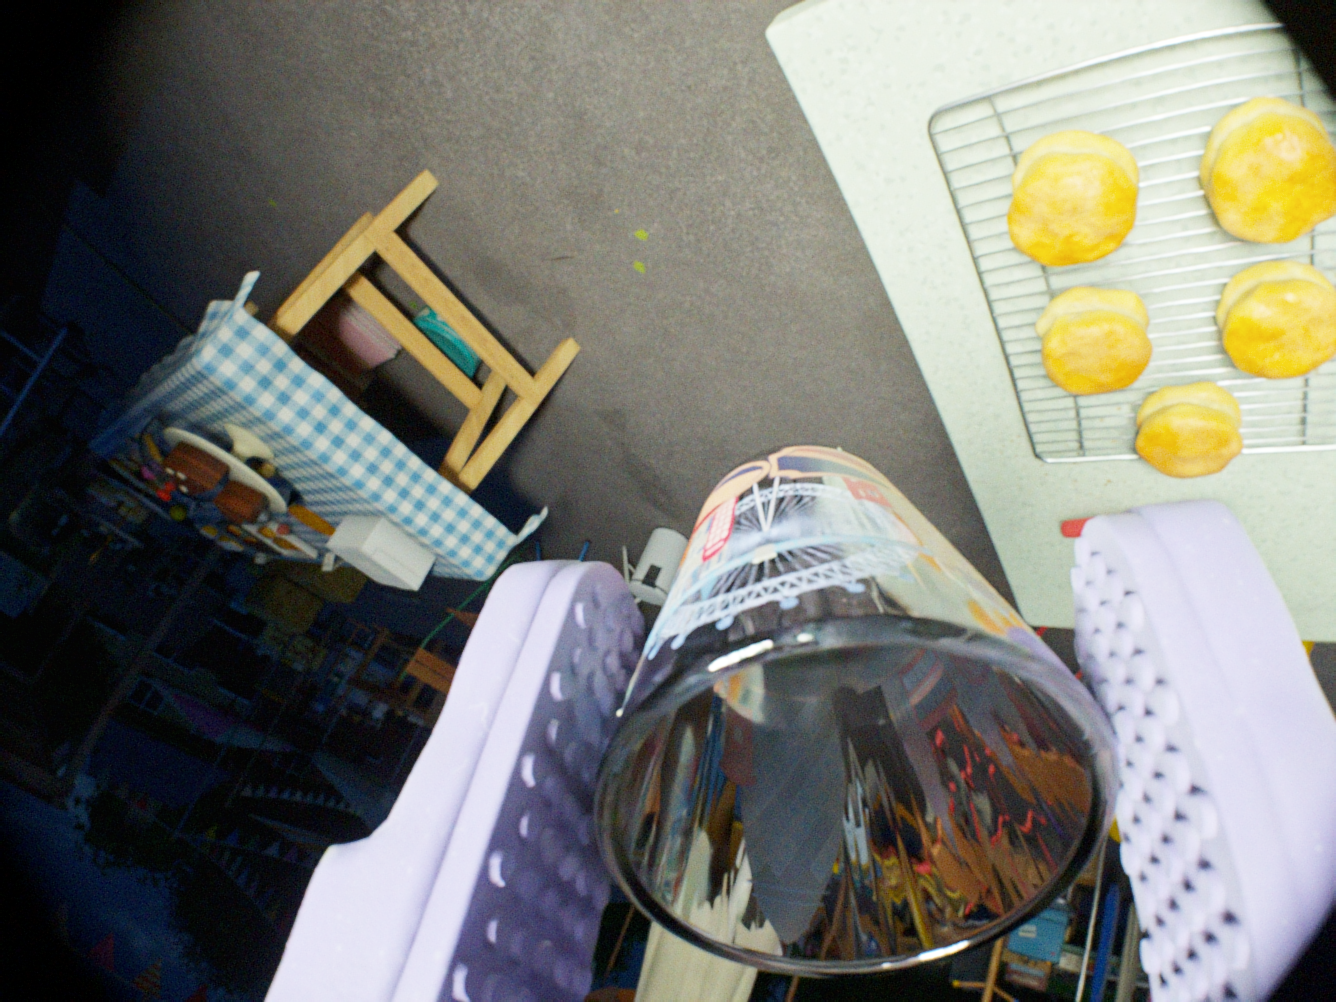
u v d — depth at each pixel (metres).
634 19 1.080
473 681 0.061
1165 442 0.403
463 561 1.549
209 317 1.183
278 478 1.539
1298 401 0.397
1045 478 0.560
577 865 0.060
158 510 1.840
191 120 1.663
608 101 1.235
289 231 1.952
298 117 1.534
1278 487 0.461
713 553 0.073
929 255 0.427
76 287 2.959
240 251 2.146
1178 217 0.325
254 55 1.403
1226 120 0.265
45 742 4.192
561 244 1.604
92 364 3.903
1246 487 0.475
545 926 0.055
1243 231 0.280
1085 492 0.554
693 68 1.122
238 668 12.040
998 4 0.292
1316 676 1.874
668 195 1.373
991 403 0.514
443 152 1.484
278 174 1.742
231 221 2.014
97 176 2.056
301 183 1.743
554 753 0.060
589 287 1.696
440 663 3.492
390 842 0.050
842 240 1.311
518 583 0.070
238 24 1.336
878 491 0.082
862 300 1.416
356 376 2.481
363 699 10.923
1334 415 0.391
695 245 1.458
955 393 0.520
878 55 0.336
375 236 1.488
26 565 5.896
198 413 1.367
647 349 1.818
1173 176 0.324
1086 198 0.298
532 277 1.743
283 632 9.928
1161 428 0.399
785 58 0.355
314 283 1.417
